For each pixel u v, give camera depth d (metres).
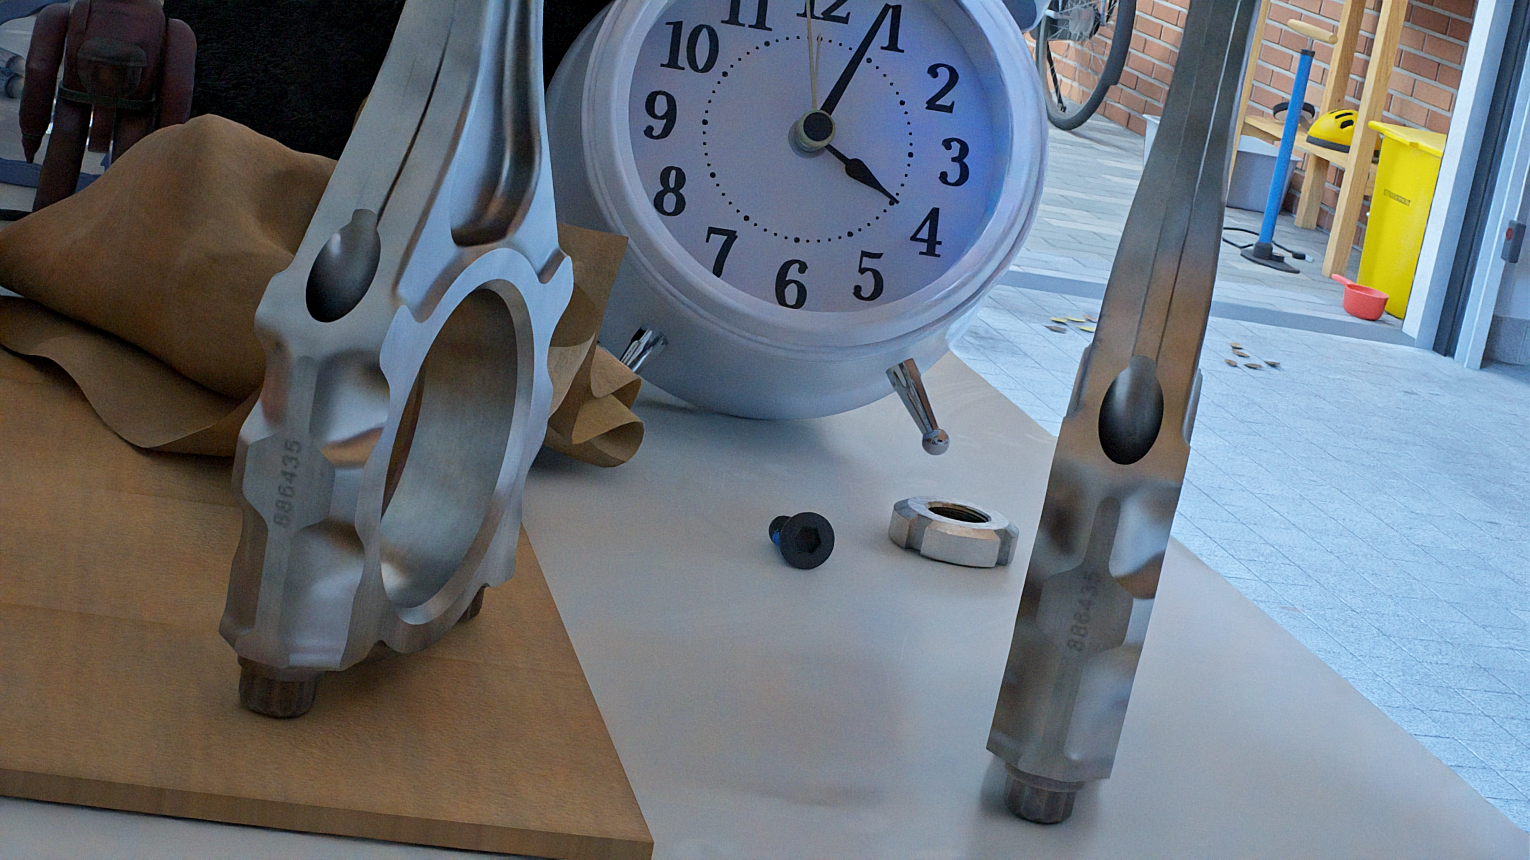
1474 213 6.393
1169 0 9.308
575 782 0.432
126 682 0.435
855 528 0.619
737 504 0.619
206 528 0.516
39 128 0.661
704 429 0.677
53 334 0.599
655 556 0.570
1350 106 8.020
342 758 0.423
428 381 0.483
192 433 0.533
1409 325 6.664
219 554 0.503
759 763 0.469
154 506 0.522
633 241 0.640
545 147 0.461
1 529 0.492
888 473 0.671
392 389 0.423
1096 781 0.492
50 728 0.411
